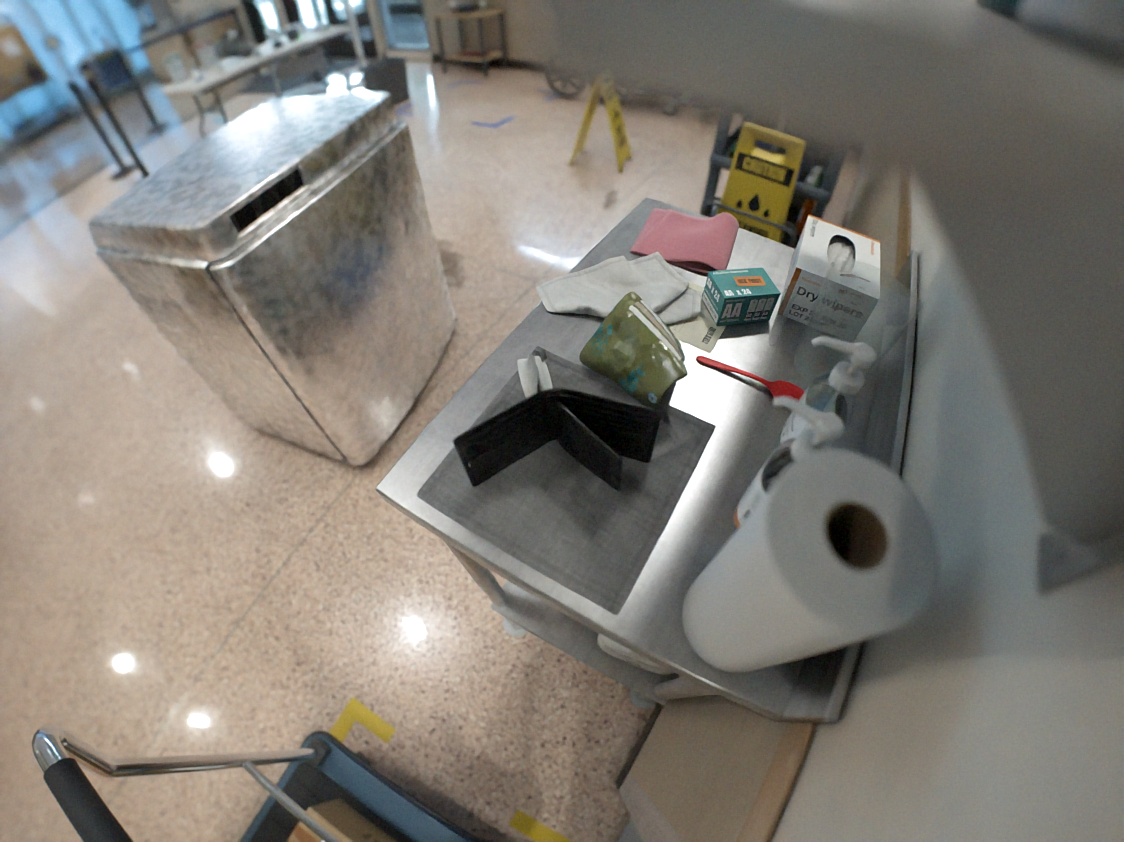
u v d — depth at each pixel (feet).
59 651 3.470
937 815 0.515
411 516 1.610
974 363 1.124
